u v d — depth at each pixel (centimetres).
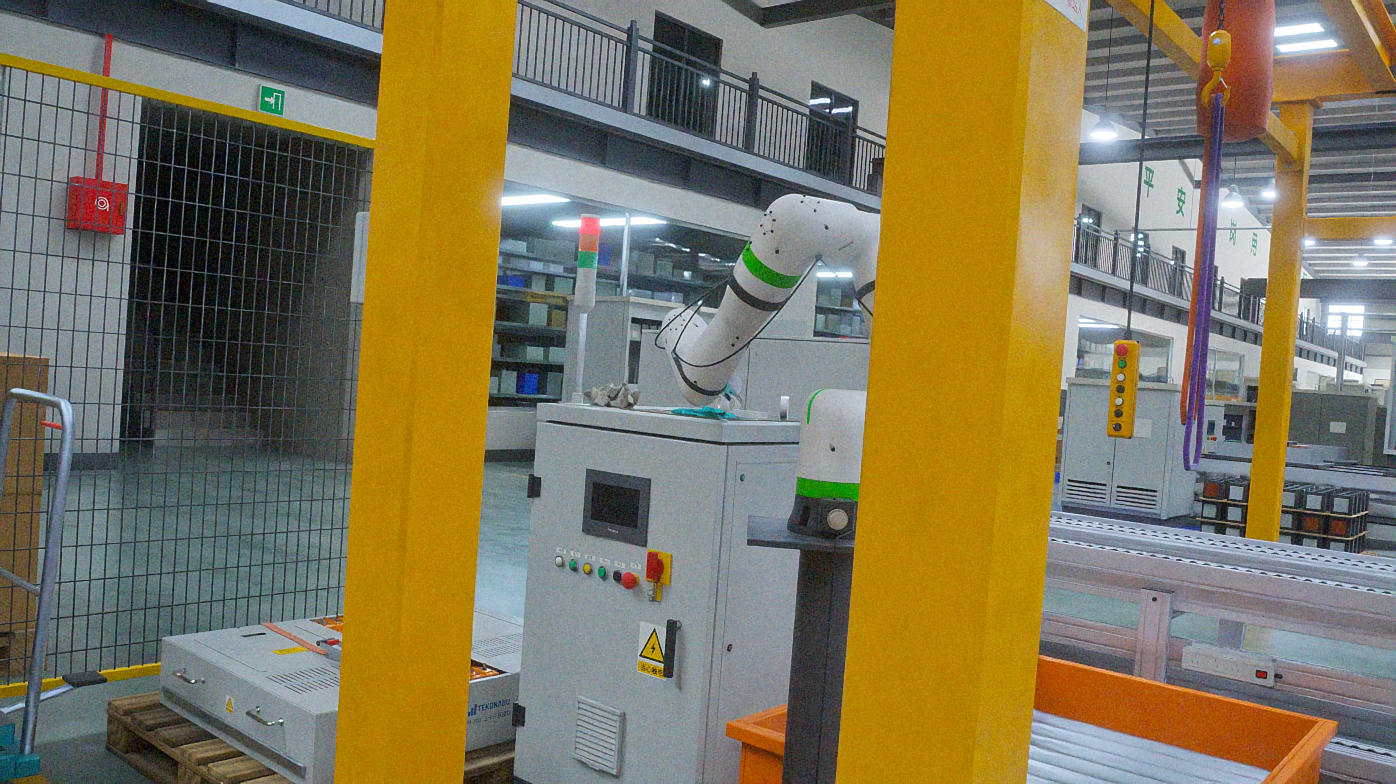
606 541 253.9
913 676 105.3
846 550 176.6
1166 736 271.2
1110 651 307.6
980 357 101.8
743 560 241.6
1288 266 602.3
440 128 159.5
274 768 253.4
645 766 244.1
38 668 235.5
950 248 104.2
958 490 102.9
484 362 169.1
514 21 168.5
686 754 236.5
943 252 104.6
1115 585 307.3
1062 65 106.0
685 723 236.9
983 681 102.1
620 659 250.0
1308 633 275.2
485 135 165.9
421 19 160.5
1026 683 110.2
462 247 164.2
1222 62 324.9
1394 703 262.2
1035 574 109.8
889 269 108.4
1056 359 109.9
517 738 272.0
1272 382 606.0
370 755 163.4
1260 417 609.6
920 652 104.9
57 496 236.5
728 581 237.7
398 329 161.6
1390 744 315.2
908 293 106.9
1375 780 264.1
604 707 250.5
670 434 242.1
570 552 261.6
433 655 165.5
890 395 107.9
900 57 108.2
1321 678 272.8
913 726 105.1
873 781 107.8
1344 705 322.8
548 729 264.8
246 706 262.5
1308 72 603.9
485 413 169.9
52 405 242.4
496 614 350.9
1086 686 284.8
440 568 165.4
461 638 169.4
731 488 236.4
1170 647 297.1
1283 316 603.3
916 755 104.8
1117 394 329.3
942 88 105.2
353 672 166.8
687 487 238.5
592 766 252.6
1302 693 275.5
